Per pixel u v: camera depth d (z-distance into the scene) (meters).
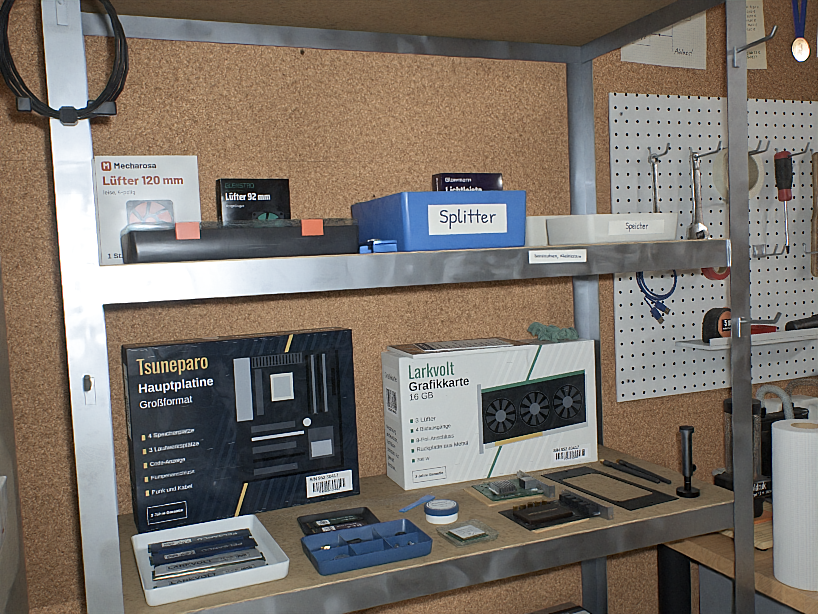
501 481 1.214
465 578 0.962
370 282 0.898
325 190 1.300
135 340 1.199
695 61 1.565
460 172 1.391
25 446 1.149
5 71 0.716
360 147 1.319
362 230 1.118
